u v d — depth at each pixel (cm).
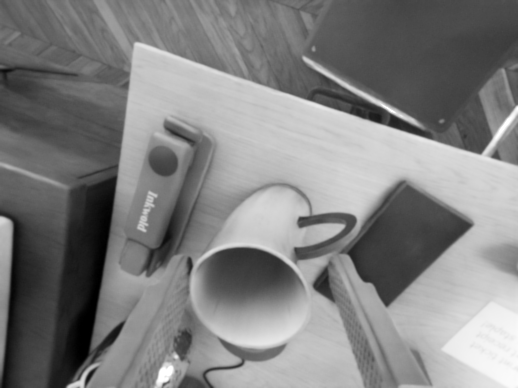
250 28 94.8
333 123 28.4
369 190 29.8
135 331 13.5
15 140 37.8
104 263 42.0
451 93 69.9
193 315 38.7
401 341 12.9
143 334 13.3
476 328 32.4
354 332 14.7
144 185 28.0
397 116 89.6
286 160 30.3
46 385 38.7
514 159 94.2
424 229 29.1
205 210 33.6
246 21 94.4
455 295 31.8
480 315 31.9
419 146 27.8
